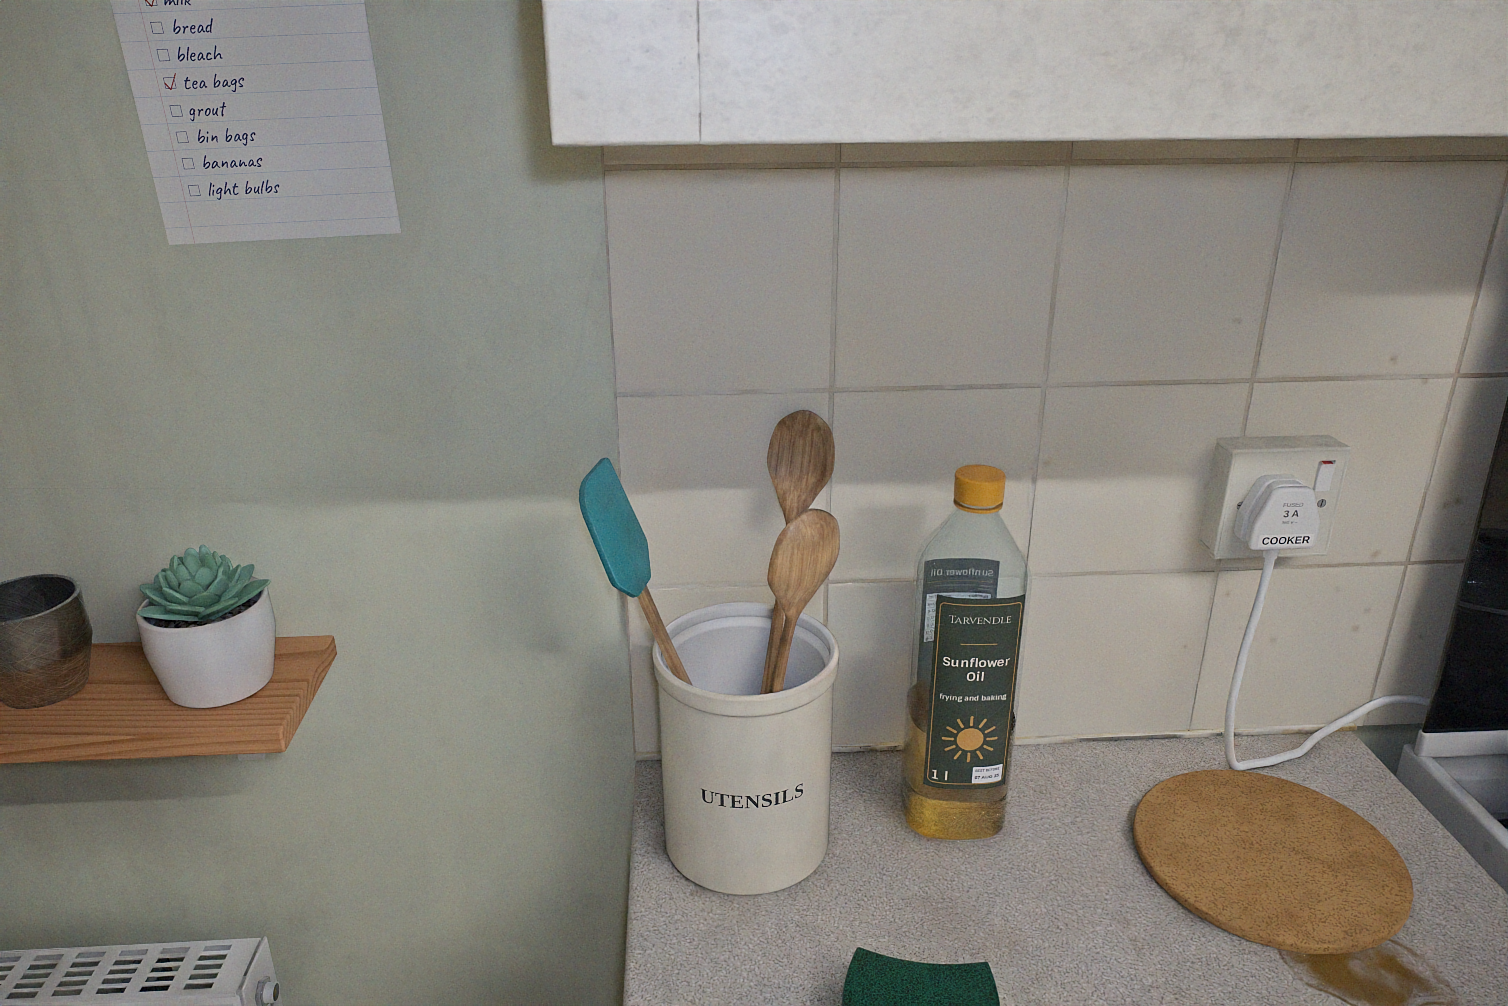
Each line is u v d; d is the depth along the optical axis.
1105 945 0.705
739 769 0.703
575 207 0.720
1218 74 0.403
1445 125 0.416
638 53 0.388
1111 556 0.840
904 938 0.711
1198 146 0.722
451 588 0.824
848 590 0.837
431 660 0.848
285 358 0.748
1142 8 0.392
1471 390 0.804
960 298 0.753
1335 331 0.779
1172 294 0.761
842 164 0.714
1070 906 0.737
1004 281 0.750
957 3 0.388
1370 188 0.740
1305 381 0.794
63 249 0.710
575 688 0.866
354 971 0.967
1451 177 0.741
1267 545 0.782
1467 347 0.791
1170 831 0.791
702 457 0.787
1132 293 0.759
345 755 0.877
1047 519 0.824
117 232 0.708
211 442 0.768
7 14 0.655
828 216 0.725
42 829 0.887
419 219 0.717
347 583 0.817
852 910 0.734
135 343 0.737
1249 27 0.397
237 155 0.693
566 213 0.721
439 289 0.736
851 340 0.760
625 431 0.776
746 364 0.761
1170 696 0.895
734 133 0.401
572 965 0.980
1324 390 0.797
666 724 0.727
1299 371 0.790
